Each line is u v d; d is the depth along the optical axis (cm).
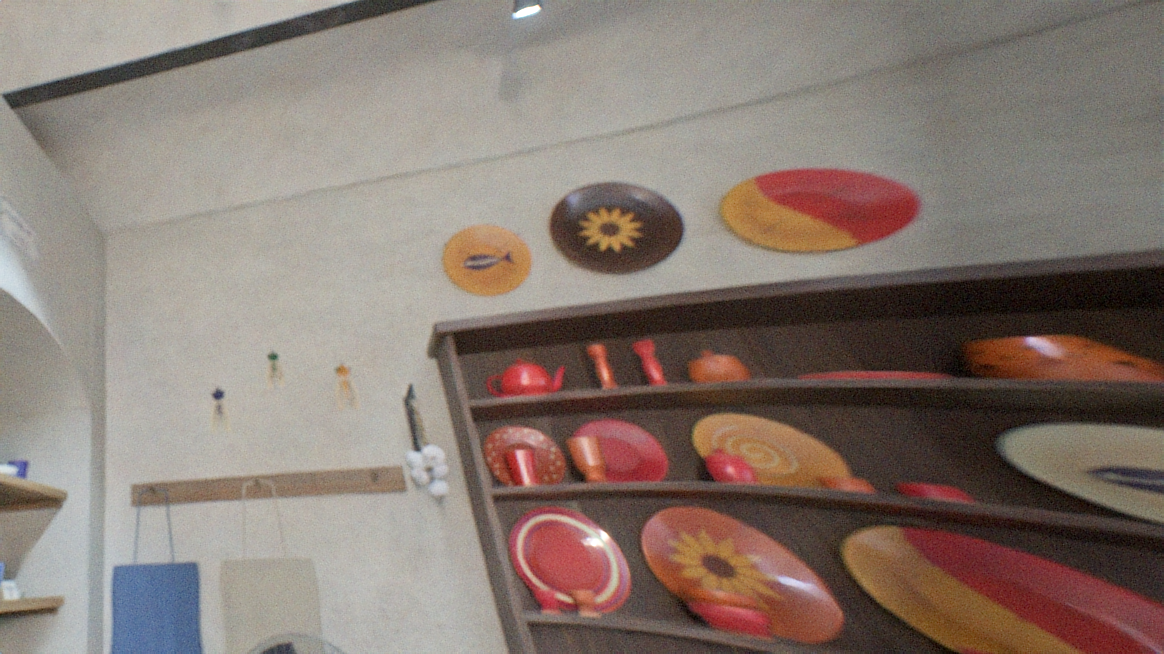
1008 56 212.1
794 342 191.3
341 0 172.6
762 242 202.1
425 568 194.1
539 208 227.3
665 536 179.2
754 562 174.3
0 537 220.9
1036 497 174.5
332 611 196.8
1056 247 192.8
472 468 184.8
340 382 220.8
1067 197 196.6
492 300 219.4
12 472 201.7
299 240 250.0
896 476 177.8
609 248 213.9
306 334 233.8
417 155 240.8
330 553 203.1
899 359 186.3
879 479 177.9
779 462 180.0
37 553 214.7
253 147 245.8
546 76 218.6
